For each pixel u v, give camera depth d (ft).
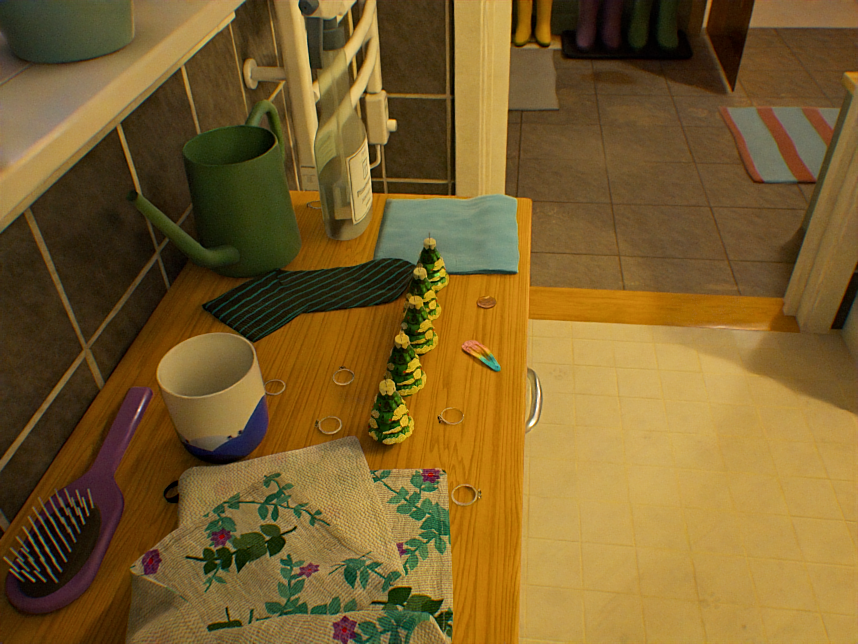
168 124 2.483
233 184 2.339
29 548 1.659
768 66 10.617
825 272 5.628
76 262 2.006
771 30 11.846
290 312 2.371
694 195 7.786
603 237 7.208
